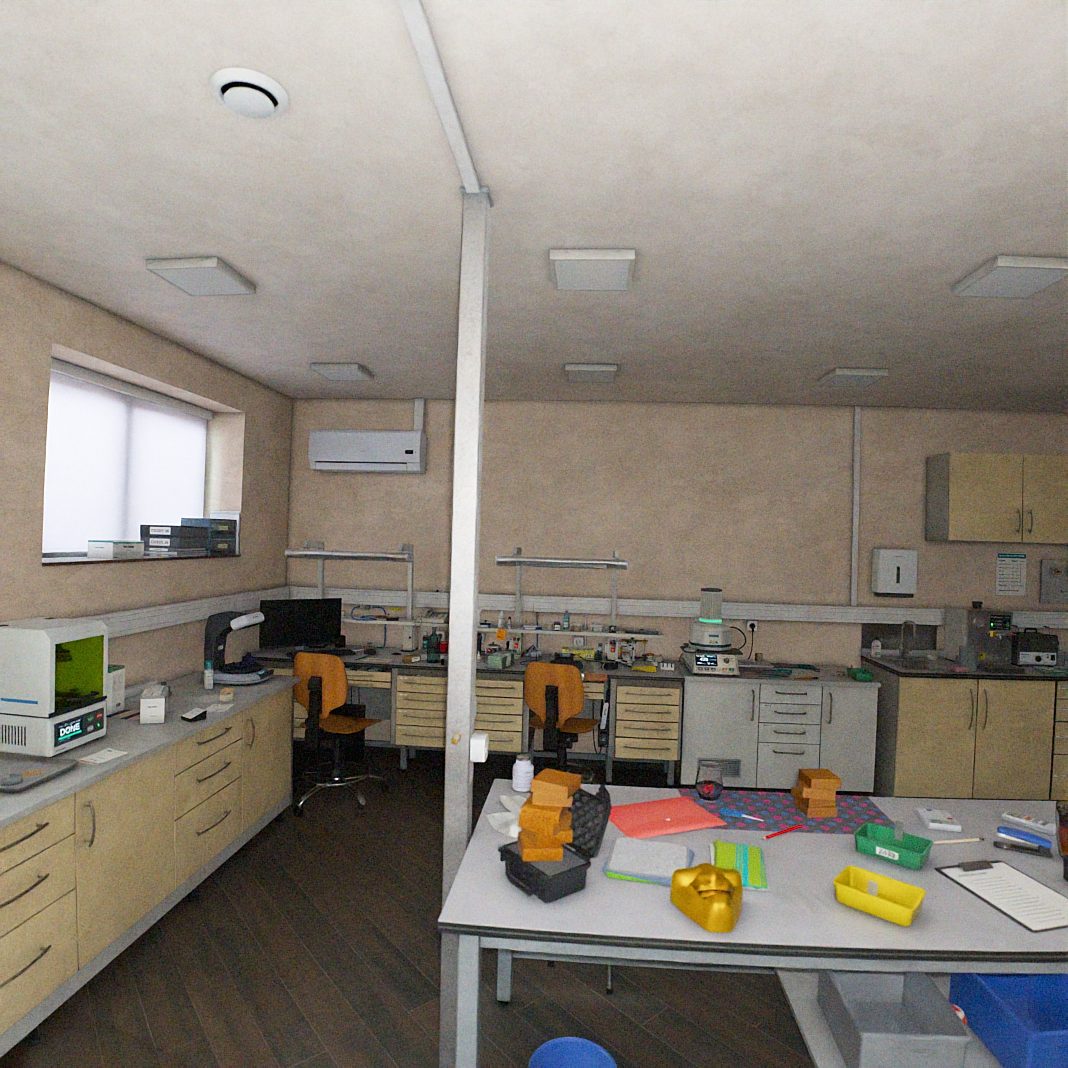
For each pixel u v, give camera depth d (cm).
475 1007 147.2
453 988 185.3
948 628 443.3
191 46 129.8
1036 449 451.5
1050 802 215.5
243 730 316.4
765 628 466.6
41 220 207.0
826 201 186.5
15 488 252.0
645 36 126.0
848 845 185.2
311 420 497.4
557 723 383.1
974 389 398.5
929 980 179.7
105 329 298.5
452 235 218.2
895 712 403.3
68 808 204.0
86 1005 210.4
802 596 464.6
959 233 200.5
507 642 472.0
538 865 157.6
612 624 463.7
